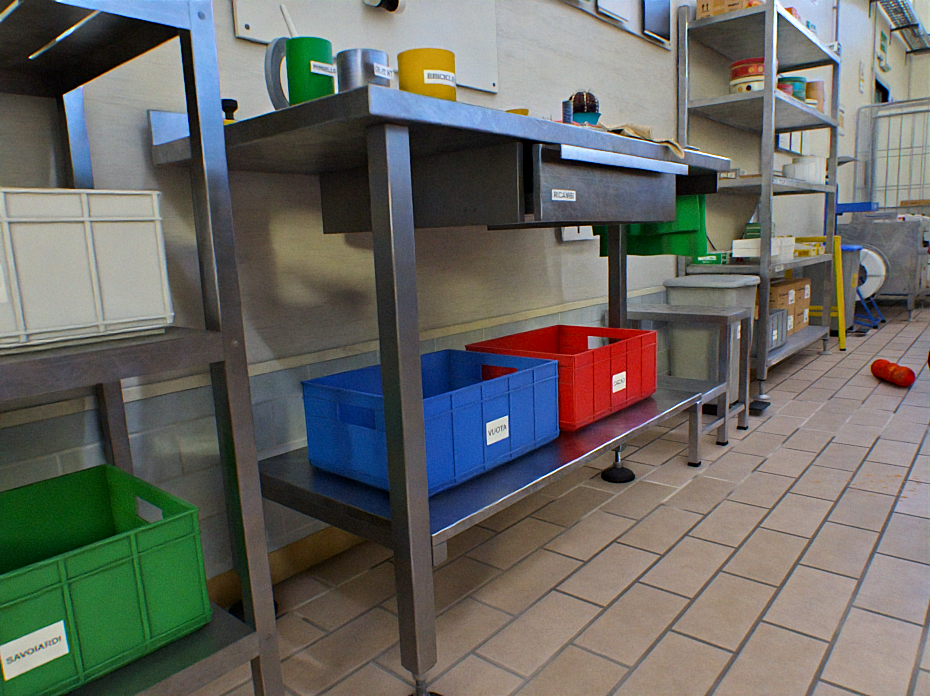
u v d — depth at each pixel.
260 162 1.125
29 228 0.665
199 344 0.758
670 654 1.105
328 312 1.455
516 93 1.910
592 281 2.330
